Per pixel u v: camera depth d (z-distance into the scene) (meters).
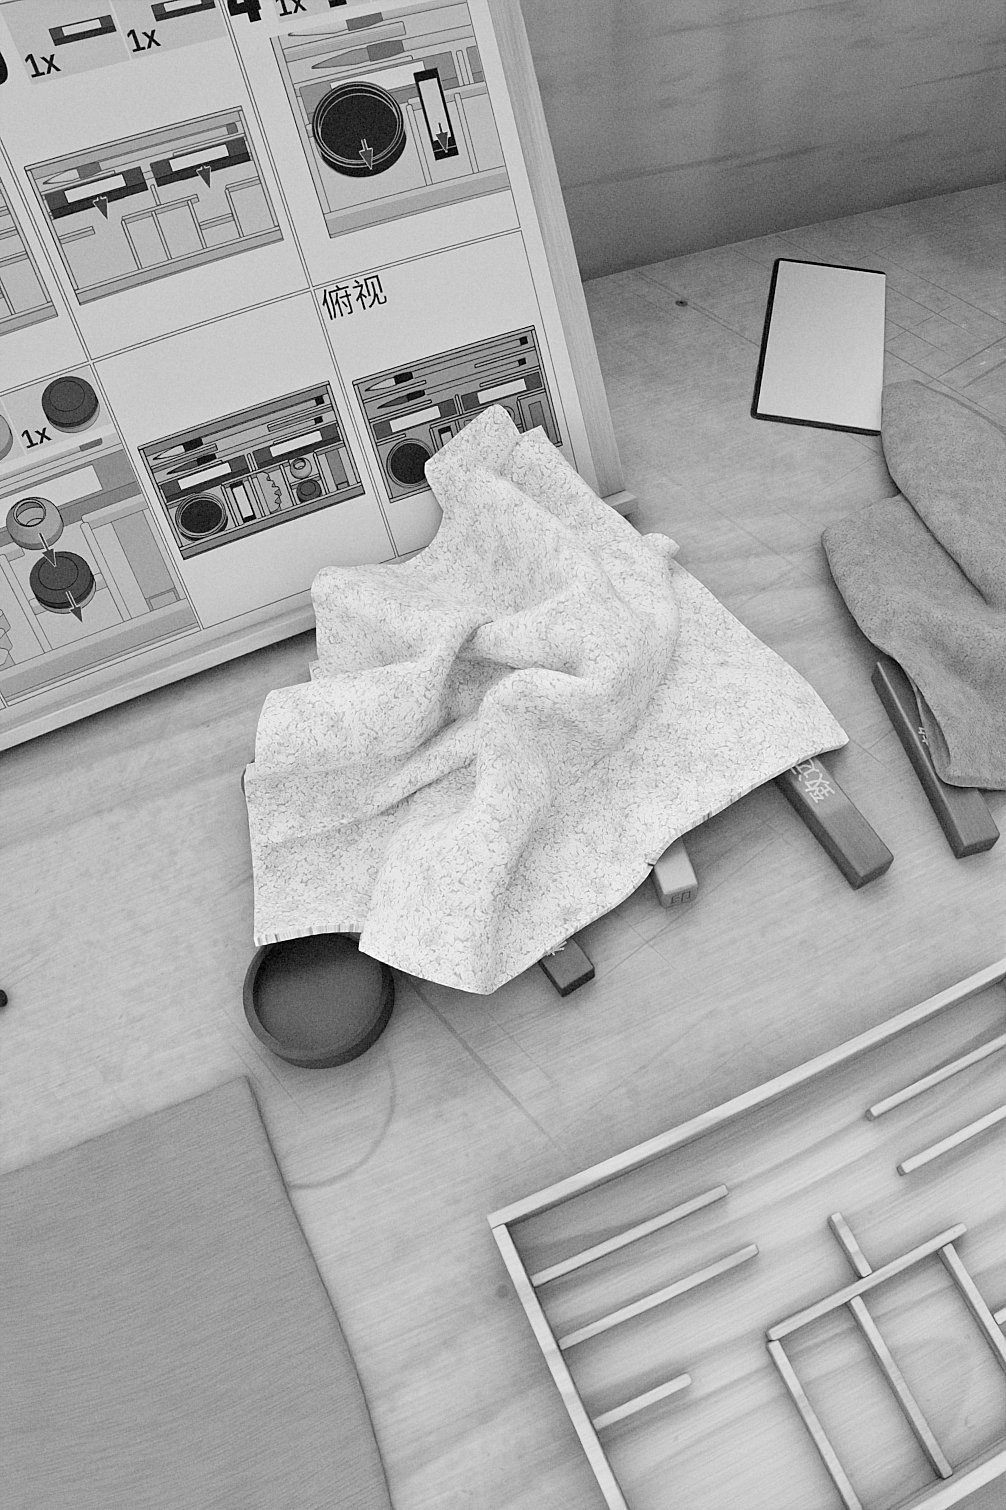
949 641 0.457
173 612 0.467
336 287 0.429
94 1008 0.398
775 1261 0.344
